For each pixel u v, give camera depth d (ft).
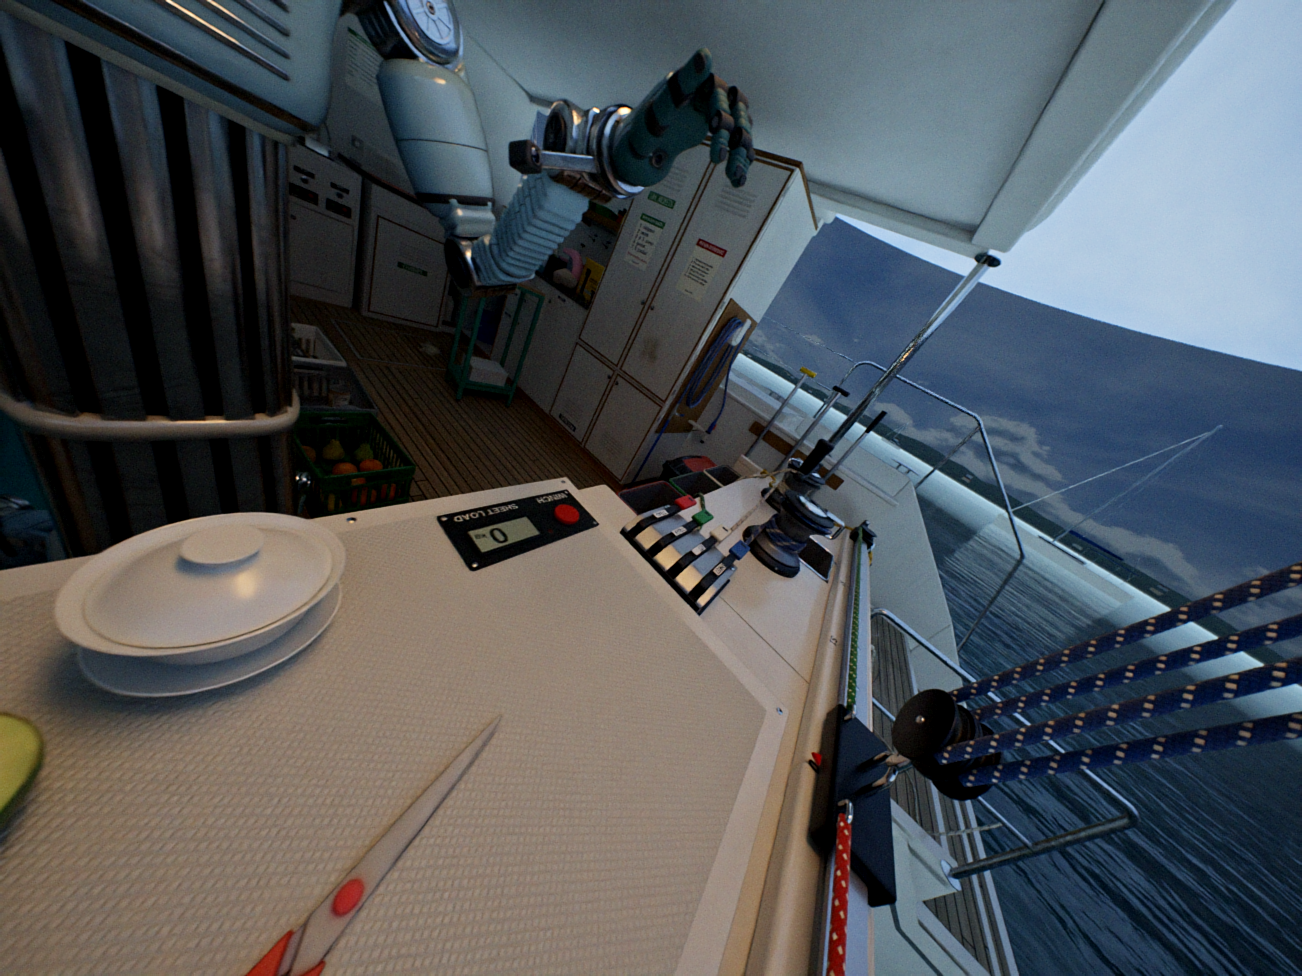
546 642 1.015
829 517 2.339
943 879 3.790
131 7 0.897
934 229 5.201
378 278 7.982
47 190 1.014
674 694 1.078
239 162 1.277
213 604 0.561
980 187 4.166
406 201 7.557
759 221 4.969
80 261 1.112
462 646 0.896
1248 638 0.704
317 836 0.559
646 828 0.773
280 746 0.617
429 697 0.777
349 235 7.438
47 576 0.650
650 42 4.982
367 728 0.689
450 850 0.614
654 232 5.966
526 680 0.904
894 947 4.169
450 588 1.008
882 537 8.516
